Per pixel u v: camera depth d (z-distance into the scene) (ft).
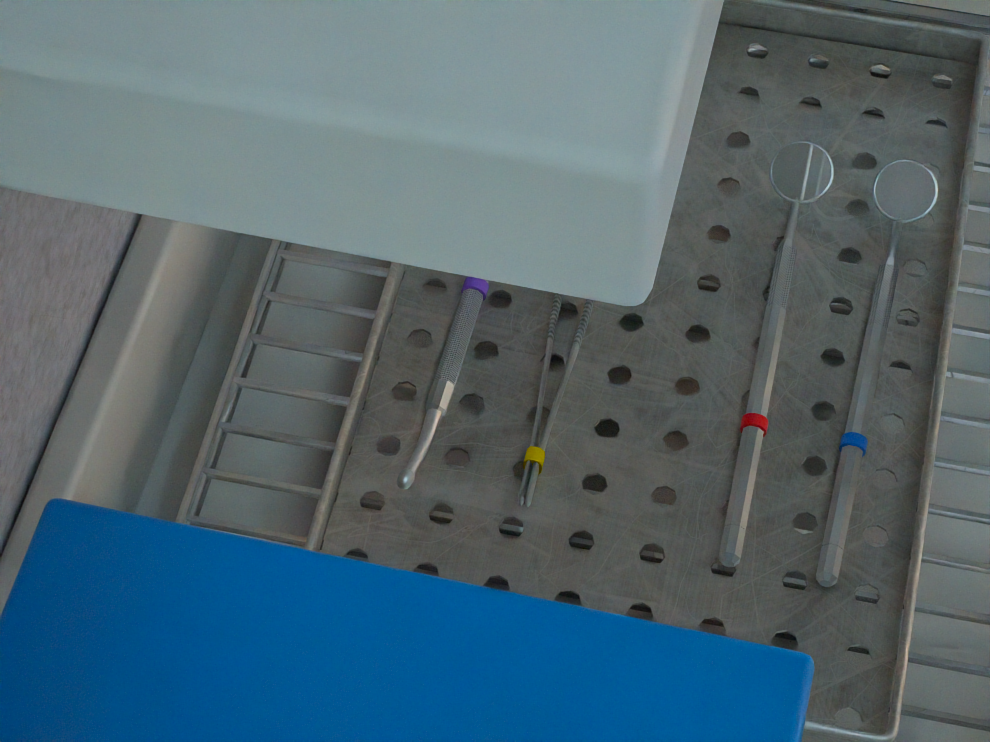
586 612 1.684
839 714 2.423
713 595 2.365
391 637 1.671
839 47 2.790
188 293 2.592
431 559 2.389
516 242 0.665
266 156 0.660
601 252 0.660
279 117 0.645
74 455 2.337
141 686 1.649
